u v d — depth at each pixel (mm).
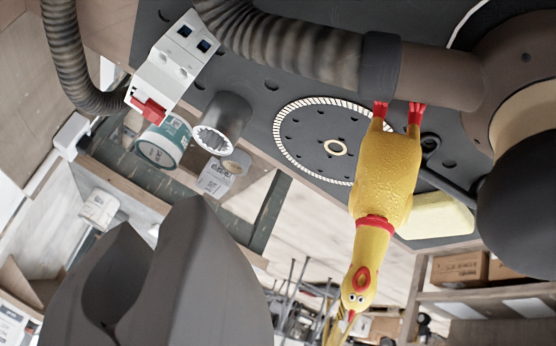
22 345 1667
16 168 482
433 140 237
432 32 169
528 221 94
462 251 1867
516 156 103
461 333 1923
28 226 678
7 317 571
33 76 389
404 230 336
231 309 118
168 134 1007
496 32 131
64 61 260
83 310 102
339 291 3570
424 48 146
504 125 130
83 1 254
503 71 126
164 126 1014
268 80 264
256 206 2827
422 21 166
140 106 219
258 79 263
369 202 179
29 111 432
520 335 1533
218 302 111
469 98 143
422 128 236
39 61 383
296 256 3646
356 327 4477
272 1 195
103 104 350
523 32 114
